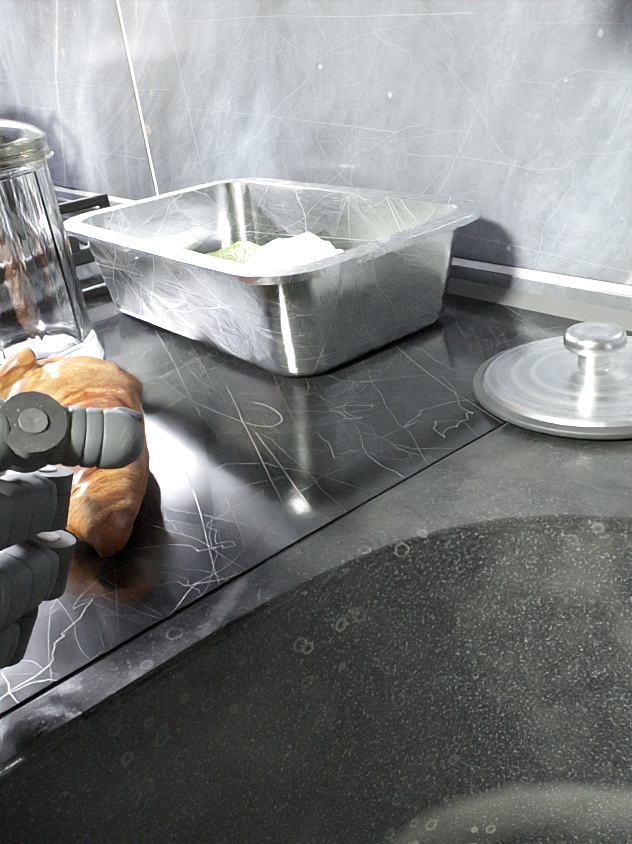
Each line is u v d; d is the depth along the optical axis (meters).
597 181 0.425
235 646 0.260
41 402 0.208
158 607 0.270
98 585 0.286
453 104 0.479
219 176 0.703
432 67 0.482
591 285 0.450
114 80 0.787
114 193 0.877
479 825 0.338
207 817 0.268
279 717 0.278
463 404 0.377
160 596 0.275
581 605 0.299
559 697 0.316
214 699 0.259
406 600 0.293
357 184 0.568
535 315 0.468
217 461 0.356
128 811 0.248
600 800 0.330
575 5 0.402
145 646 0.255
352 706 0.296
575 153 0.429
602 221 0.430
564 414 0.341
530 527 0.291
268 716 0.275
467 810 0.335
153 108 0.749
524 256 0.478
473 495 0.308
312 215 0.563
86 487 0.298
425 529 0.292
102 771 0.239
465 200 0.465
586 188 0.431
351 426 0.371
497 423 0.356
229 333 0.448
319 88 0.564
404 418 0.371
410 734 0.313
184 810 0.262
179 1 0.657
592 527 0.287
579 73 0.412
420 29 0.479
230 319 0.439
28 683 0.246
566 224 0.448
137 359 0.484
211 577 0.281
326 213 0.550
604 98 0.406
